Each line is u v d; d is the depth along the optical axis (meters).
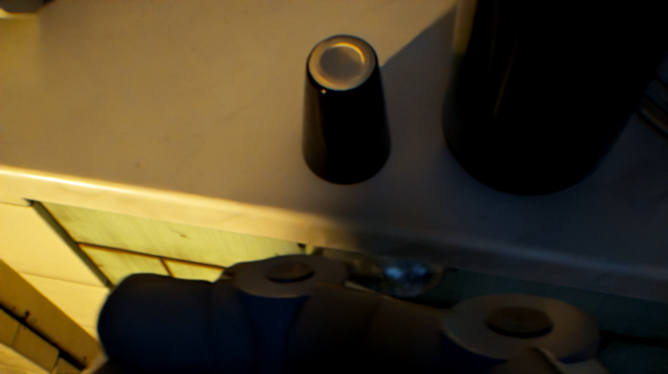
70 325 1.006
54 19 0.382
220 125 0.352
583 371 0.074
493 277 0.453
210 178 0.343
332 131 0.301
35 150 0.357
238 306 0.099
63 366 1.017
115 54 0.371
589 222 0.318
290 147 0.344
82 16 0.381
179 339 0.100
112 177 0.348
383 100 0.302
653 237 0.313
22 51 0.377
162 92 0.361
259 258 0.509
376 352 0.087
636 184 0.322
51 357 0.978
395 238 0.330
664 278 0.310
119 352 0.102
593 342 0.077
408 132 0.341
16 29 0.382
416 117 0.343
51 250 0.576
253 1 0.373
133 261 0.573
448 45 0.354
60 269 0.619
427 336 0.084
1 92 0.370
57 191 0.363
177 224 0.484
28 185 0.364
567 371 0.073
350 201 0.332
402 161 0.336
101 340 0.104
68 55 0.373
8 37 0.381
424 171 0.334
